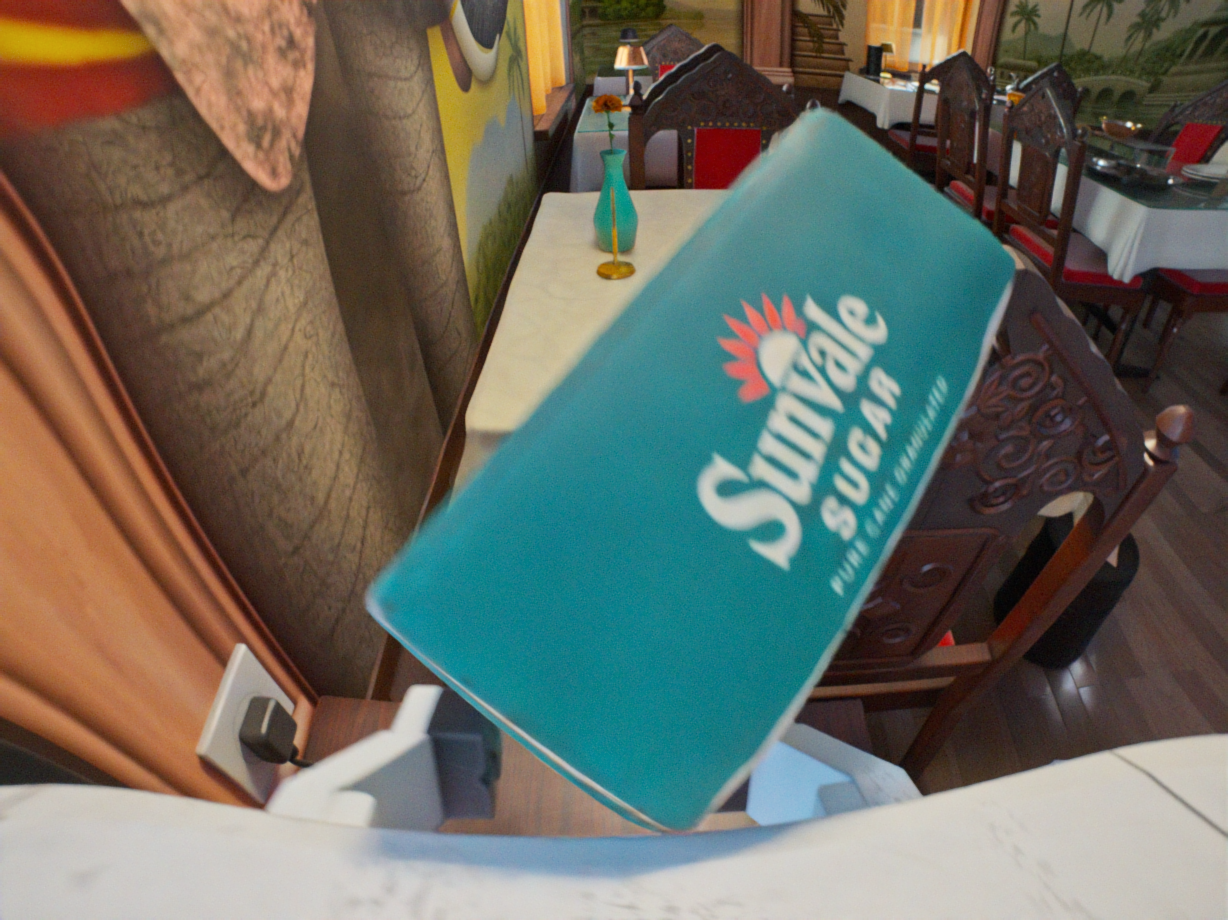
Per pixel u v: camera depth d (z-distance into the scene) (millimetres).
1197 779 55
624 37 3092
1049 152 1524
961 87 1922
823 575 60
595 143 1761
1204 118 1939
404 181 681
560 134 2219
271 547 418
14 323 201
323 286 501
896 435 66
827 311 69
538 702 53
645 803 52
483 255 1082
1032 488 395
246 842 51
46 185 212
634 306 66
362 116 549
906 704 756
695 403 63
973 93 1840
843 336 68
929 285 73
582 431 61
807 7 3171
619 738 53
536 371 721
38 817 51
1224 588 1241
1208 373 2026
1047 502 405
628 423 61
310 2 414
